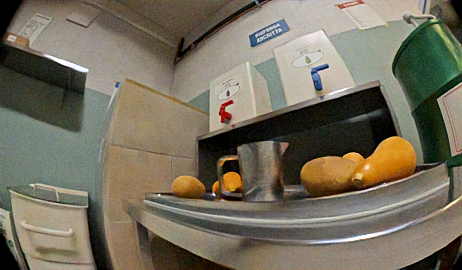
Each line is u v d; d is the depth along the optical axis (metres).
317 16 0.678
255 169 0.243
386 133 0.304
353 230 0.077
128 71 1.122
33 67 0.258
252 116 0.518
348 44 0.552
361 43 0.506
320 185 0.174
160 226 0.193
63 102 0.577
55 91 0.526
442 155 0.095
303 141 0.632
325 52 0.396
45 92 0.444
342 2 0.571
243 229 0.137
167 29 1.589
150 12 1.267
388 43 0.405
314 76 0.362
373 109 0.374
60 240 0.179
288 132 0.629
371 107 0.389
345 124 0.531
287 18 0.813
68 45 0.569
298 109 0.419
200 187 0.380
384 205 0.086
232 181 0.310
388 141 0.126
